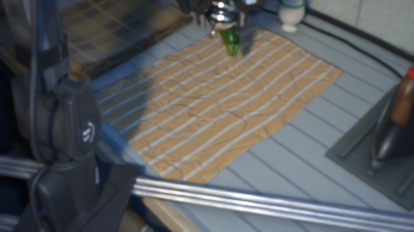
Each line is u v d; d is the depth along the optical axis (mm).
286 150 727
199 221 626
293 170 695
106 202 610
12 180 1596
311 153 722
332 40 975
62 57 480
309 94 833
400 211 638
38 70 456
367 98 827
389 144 668
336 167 700
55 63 472
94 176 584
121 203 613
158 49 947
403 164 697
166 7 1035
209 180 680
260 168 698
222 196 630
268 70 890
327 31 1003
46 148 543
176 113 793
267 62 911
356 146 726
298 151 726
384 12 948
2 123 1460
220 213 635
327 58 924
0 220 603
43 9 438
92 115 529
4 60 999
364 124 765
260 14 1060
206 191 640
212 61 913
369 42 970
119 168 660
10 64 975
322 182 677
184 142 739
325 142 741
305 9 1058
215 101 818
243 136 749
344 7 1015
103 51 907
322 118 785
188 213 637
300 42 969
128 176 649
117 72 885
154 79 866
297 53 934
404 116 656
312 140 745
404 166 694
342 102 818
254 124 771
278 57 924
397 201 645
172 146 731
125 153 724
